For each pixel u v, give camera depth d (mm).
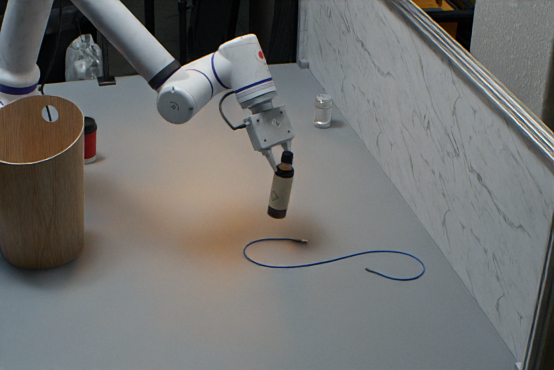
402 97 2920
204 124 3398
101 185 3075
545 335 2274
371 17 3064
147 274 2706
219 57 2623
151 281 2681
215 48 5352
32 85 2912
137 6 6651
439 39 2534
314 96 3581
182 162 3189
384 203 3002
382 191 3057
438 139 2715
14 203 2602
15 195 2585
